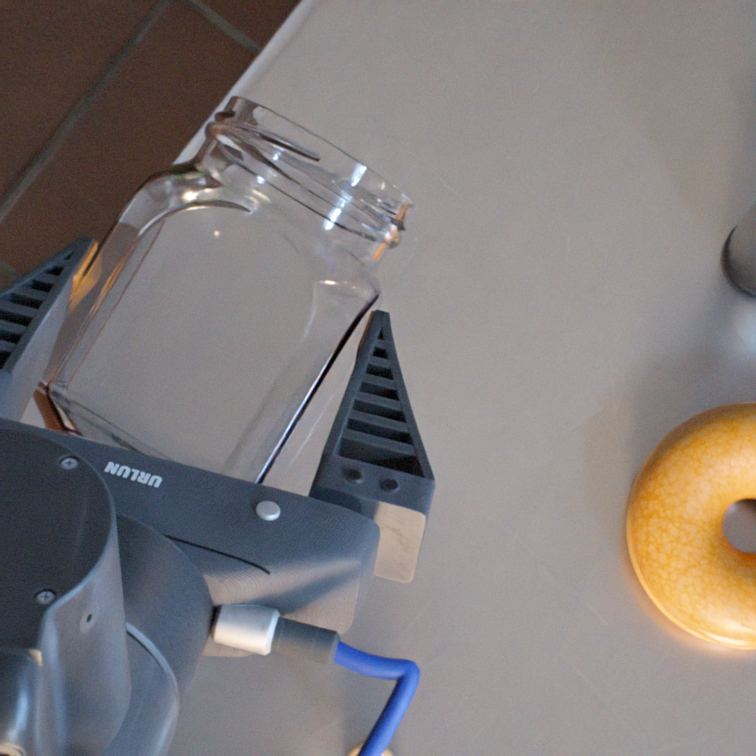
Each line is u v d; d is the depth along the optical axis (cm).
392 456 55.7
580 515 86.6
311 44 89.4
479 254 88.2
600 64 89.3
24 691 39.1
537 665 85.8
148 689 47.9
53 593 40.7
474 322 87.8
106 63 175.1
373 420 56.3
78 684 41.9
